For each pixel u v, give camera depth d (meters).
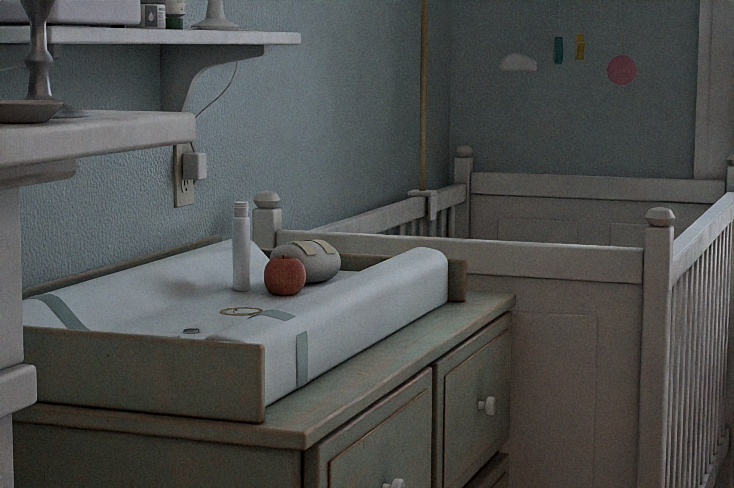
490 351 2.358
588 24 3.922
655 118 3.894
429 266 2.320
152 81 2.415
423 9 3.589
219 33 2.133
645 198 3.840
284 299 2.190
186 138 1.420
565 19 3.940
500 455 2.518
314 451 1.651
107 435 1.710
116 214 2.323
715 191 3.778
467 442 2.251
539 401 2.594
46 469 1.743
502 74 4.016
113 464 1.712
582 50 3.589
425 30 3.596
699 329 3.113
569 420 2.580
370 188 3.476
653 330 2.498
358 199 3.400
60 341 1.715
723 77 3.808
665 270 2.479
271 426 1.638
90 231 2.249
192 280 2.249
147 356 1.679
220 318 2.036
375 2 3.443
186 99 2.432
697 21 3.827
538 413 2.597
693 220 3.814
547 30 3.960
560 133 3.983
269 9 2.856
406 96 3.703
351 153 3.339
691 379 3.042
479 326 2.304
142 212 2.405
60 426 1.729
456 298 2.435
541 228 3.947
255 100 2.814
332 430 1.695
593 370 2.554
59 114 1.302
